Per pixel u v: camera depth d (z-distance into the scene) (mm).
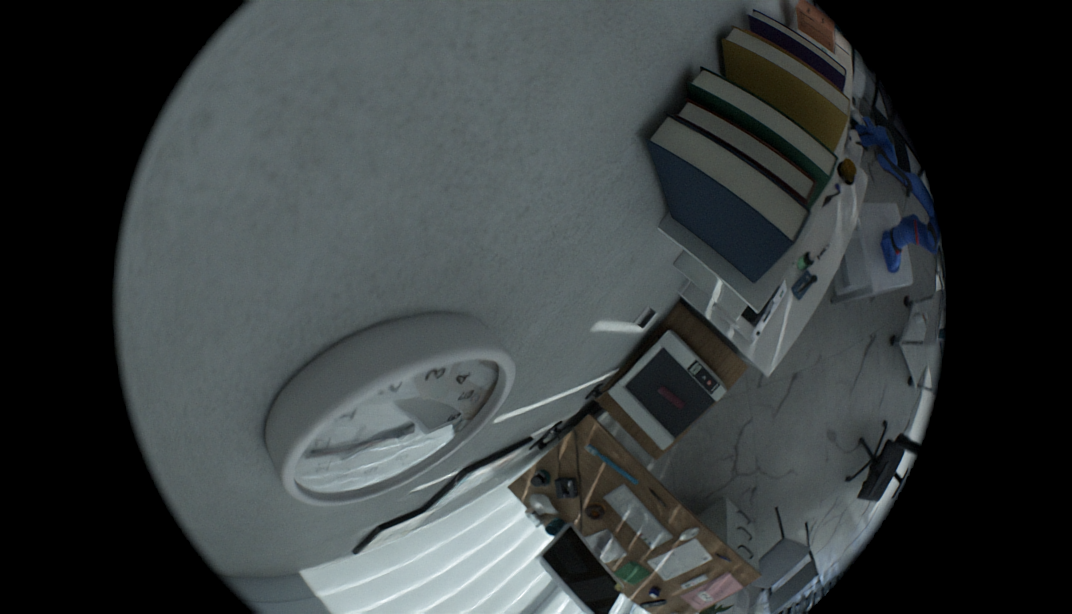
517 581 1227
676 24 193
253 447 196
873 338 1191
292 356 186
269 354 168
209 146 68
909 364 772
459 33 120
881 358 1117
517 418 764
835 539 901
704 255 465
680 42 217
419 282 237
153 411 75
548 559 1051
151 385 74
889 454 638
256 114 80
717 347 1298
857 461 1077
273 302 152
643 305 867
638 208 414
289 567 510
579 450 1484
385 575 880
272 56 64
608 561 1304
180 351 100
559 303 447
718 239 392
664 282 871
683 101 299
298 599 461
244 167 93
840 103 151
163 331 83
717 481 1713
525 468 2098
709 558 1053
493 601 1036
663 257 679
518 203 253
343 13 73
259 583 364
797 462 1421
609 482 1391
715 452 1761
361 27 86
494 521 1557
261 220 118
